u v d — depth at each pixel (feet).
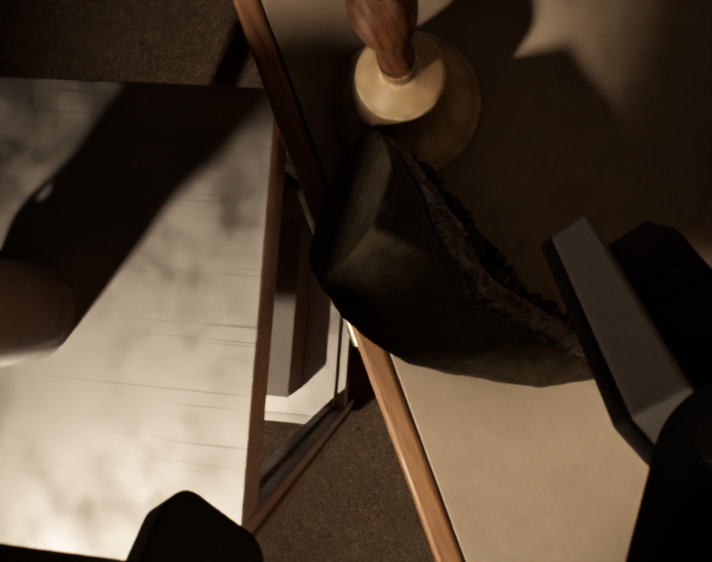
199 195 1.826
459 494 1.134
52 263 1.873
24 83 1.894
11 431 1.878
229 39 4.273
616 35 1.118
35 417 1.870
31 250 1.882
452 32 1.151
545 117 1.130
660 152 1.106
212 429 1.808
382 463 4.101
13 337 1.612
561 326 0.925
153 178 1.843
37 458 1.867
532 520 1.119
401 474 4.086
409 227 0.839
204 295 1.819
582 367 0.977
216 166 1.822
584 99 1.123
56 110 1.881
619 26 1.118
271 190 1.824
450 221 0.875
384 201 0.834
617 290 0.205
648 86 1.111
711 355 0.178
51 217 1.877
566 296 0.223
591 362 0.190
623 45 1.117
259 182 1.807
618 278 0.209
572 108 1.125
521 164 1.133
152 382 1.831
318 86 1.178
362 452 4.117
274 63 1.188
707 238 1.095
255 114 1.812
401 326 0.912
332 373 3.654
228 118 1.821
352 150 1.074
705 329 0.186
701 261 0.207
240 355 1.803
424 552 4.060
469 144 1.144
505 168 1.136
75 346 1.860
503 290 0.881
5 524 1.875
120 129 1.857
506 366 0.970
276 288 3.362
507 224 1.134
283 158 1.949
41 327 1.714
